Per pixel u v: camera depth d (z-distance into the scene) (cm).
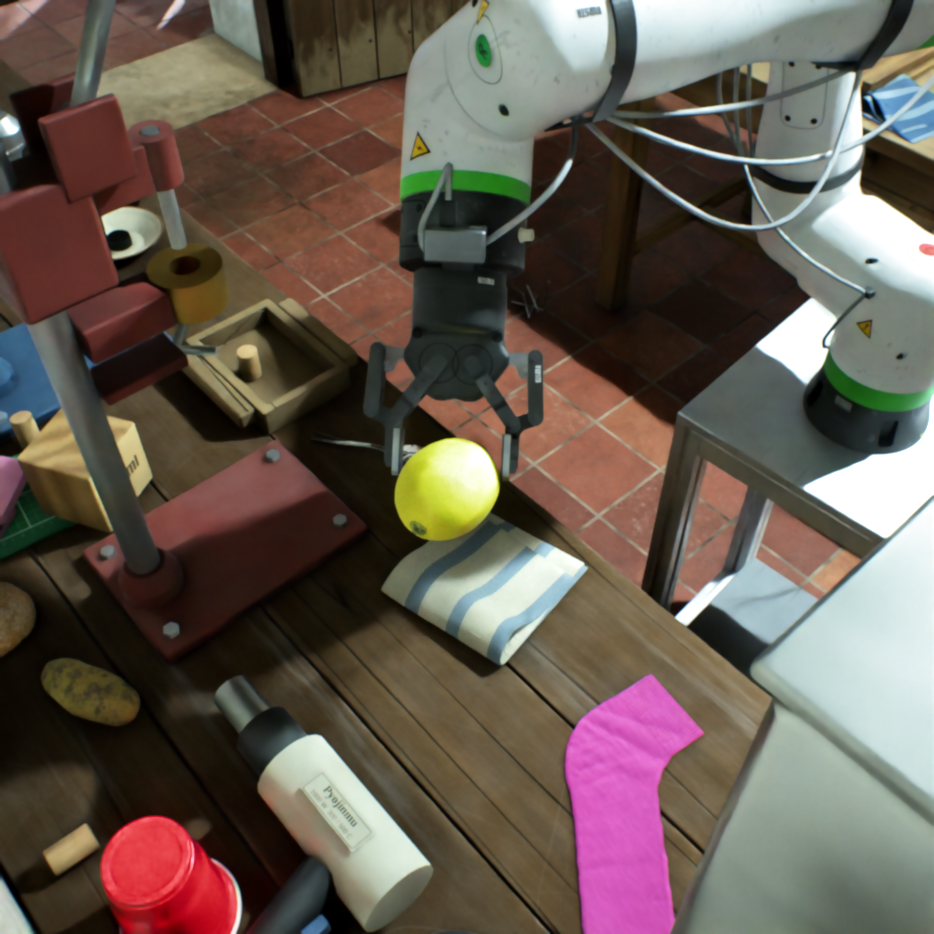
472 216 76.2
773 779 22.9
